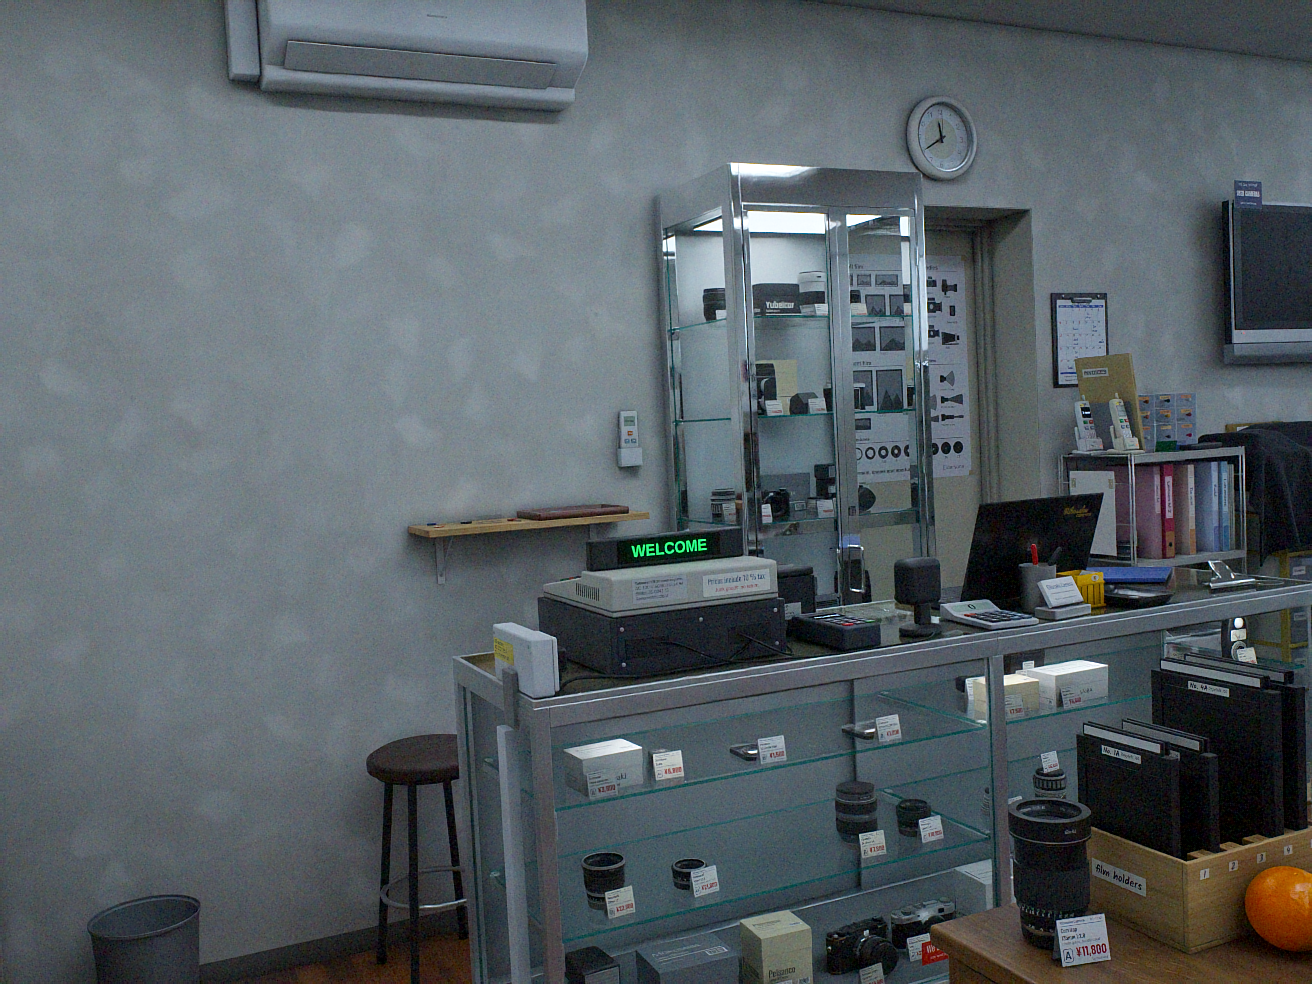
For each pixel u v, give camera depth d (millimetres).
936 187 3835
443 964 3029
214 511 2940
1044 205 4026
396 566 3135
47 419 2779
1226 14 3937
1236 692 1227
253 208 2958
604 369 3367
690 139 3459
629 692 1888
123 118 2828
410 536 3148
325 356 3042
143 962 2650
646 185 3405
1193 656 1321
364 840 3121
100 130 2808
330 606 3066
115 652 2856
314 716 3057
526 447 3277
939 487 4200
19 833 2781
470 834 2227
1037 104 4000
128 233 2840
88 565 2825
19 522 2761
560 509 3295
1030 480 4092
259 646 2995
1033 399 4052
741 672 1973
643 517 3195
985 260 4192
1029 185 3996
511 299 3246
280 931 3038
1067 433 4100
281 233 2987
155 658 2894
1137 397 3866
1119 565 4221
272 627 3007
